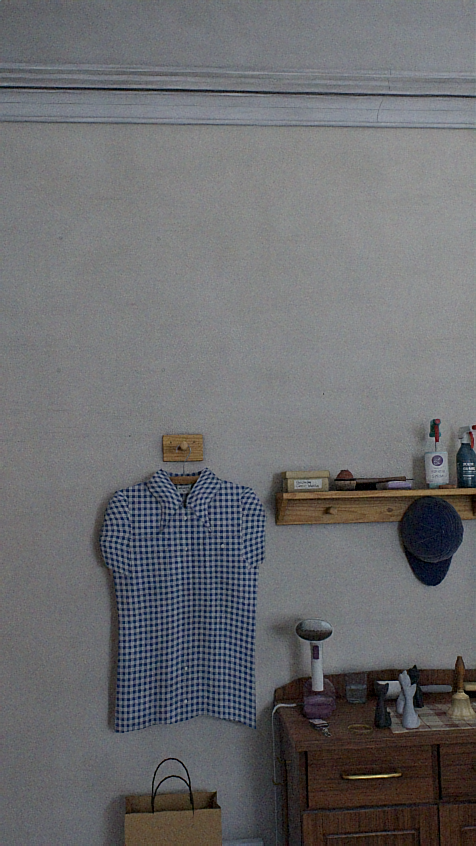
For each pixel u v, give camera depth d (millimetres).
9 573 2386
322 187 2563
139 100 2509
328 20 2164
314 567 2463
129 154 2518
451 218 2591
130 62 2353
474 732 2053
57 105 2492
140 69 2374
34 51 2282
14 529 2397
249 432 2480
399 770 2021
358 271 2550
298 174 2560
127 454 2443
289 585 2452
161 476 2345
